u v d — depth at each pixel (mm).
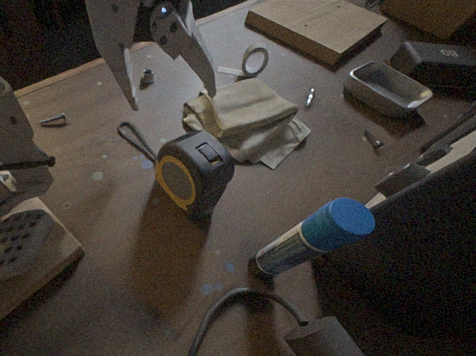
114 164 246
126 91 203
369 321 185
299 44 358
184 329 177
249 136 253
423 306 157
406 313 169
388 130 286
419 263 145
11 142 125
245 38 369
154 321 179
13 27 894
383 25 391
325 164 257
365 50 366
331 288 195
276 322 182
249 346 173
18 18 923
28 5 989
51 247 185
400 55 333
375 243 160
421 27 404
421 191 127
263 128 257
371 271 173
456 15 371
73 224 213
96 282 190
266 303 188
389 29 401
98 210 220
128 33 148
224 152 170
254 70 319
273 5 389
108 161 247
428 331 163
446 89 328
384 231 152
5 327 173
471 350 178
